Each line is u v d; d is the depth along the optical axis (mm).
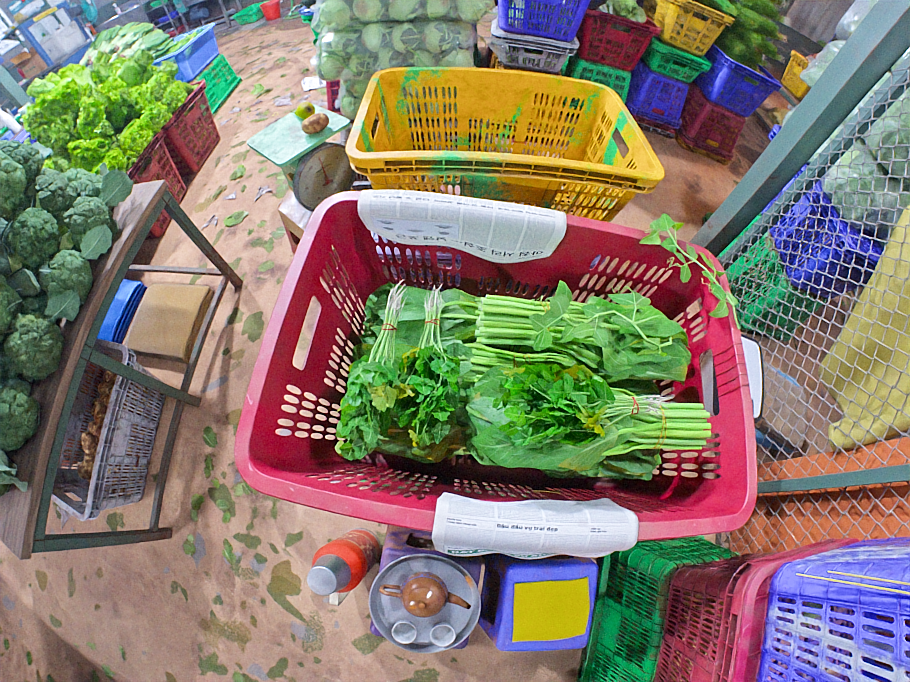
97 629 660
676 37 1235
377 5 691
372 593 632
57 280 479
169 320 1140
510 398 349
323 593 554
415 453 484
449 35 770
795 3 2636
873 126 437
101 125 863
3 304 365
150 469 963
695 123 1564
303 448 486
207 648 716
